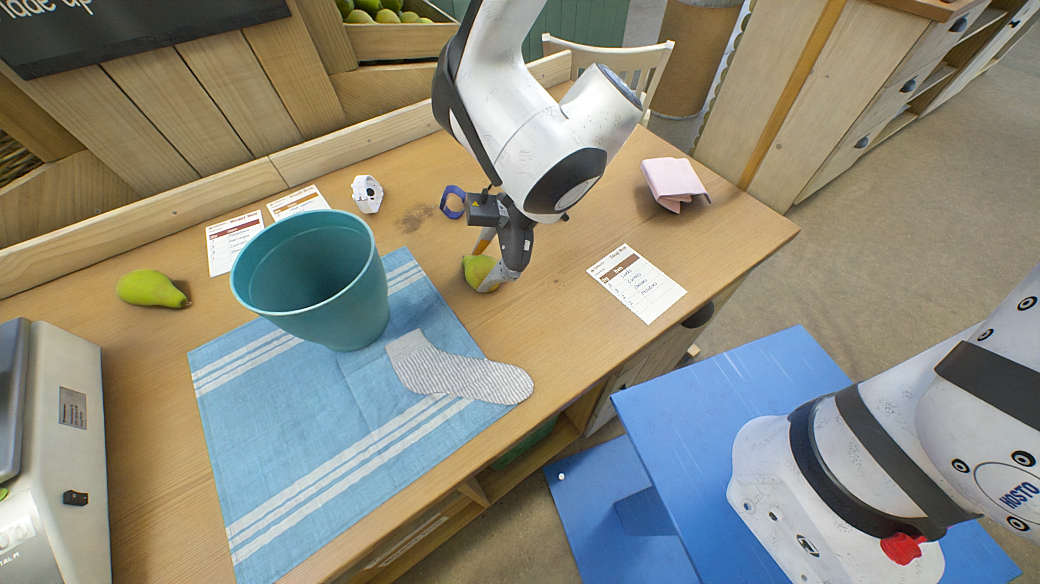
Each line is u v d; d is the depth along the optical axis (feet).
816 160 5.508
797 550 1.347
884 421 0.948
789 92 1.990
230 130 2.327
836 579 1.228
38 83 1.769
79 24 1.709
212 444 1.682
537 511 3.950
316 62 2.346
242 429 1.718
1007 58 9.352
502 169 1.131
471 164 2.797
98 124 1.976
